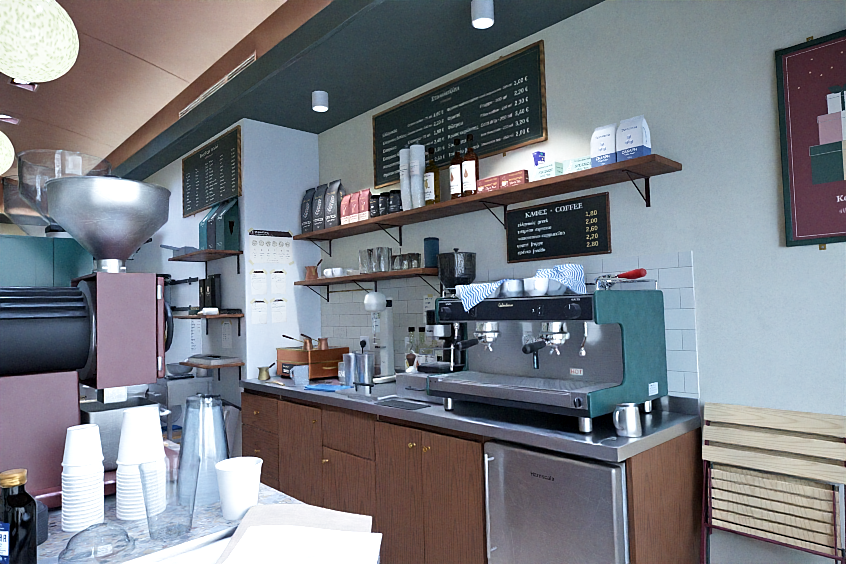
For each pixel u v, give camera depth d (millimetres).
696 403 1931
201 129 3625
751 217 1823
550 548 1701
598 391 1670
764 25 1800
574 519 1640
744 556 1829
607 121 2207
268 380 3262
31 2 1629
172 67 3945
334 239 3637
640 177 2079
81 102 4721
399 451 2233
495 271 2611
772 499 1705
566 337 1845
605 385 1786
